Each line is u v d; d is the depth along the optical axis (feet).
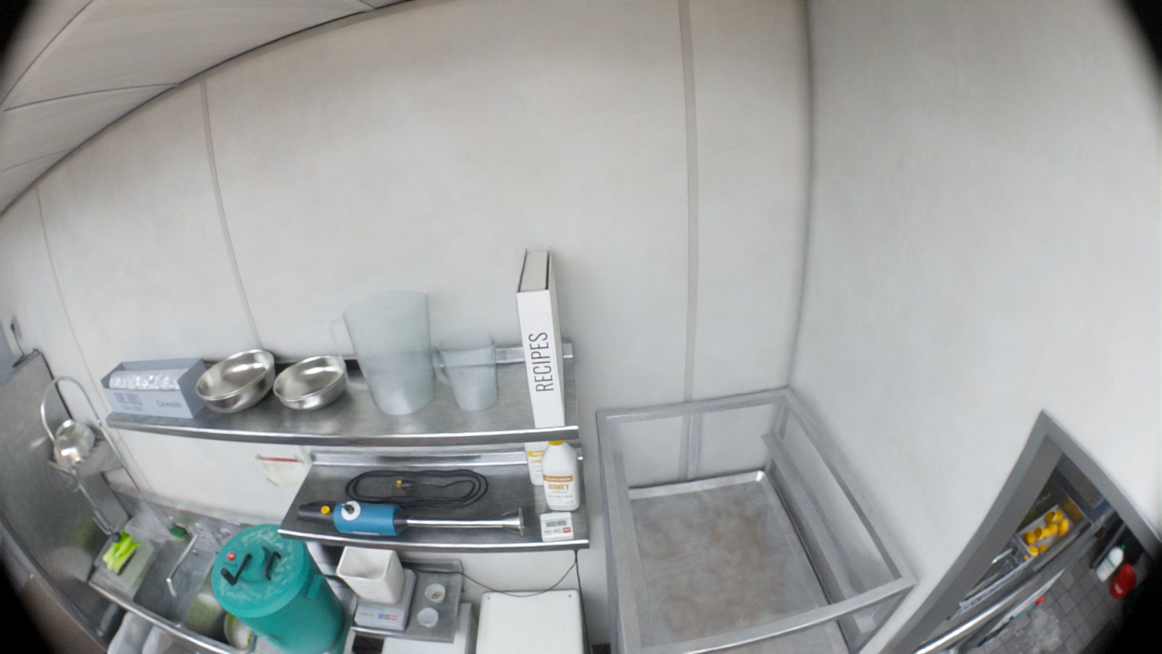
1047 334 1.204
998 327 1.528
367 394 3.427
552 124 3.113
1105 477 0.765
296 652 3.516
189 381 3.086
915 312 2.209
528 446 3.729
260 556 3.621
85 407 4.006
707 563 3.273
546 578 5.200
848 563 2.462
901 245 2.289
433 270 3.511
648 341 3.850
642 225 3.446
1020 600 3.286
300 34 2.649
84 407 4.006
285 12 2.102
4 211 2.565
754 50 2.911
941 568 1.755
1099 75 0.656
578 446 4.216
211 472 4.414
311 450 4.211
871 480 2.653
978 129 1.474
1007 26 1.060
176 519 4.821
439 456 4.182
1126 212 0.700
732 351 3.934
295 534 3.302
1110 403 0.811
